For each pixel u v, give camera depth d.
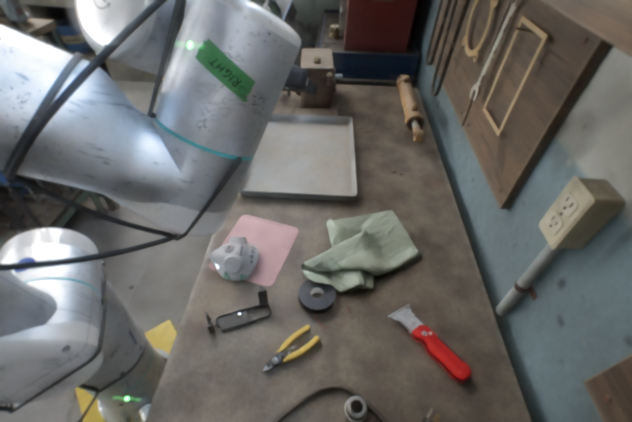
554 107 0.588
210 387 0.614
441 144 1.217
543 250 0.585
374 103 1.387
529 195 0.677
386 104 1.382
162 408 0.589
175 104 0.279
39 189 0.293
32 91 0.232
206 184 0.305
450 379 0.627
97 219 2.115
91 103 0.251
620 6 0.196
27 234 0.462
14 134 0.234
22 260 0.430
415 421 0.578
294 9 0.469
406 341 0.678
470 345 0.673
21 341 0.351
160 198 0.300
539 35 0.623
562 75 0.575
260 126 0.309
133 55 0.290
